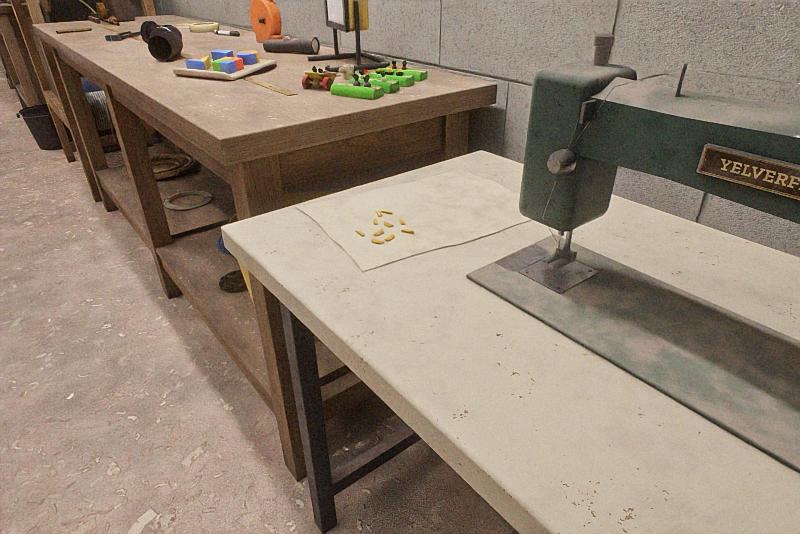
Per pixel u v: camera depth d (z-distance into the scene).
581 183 0.544
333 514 1.172
